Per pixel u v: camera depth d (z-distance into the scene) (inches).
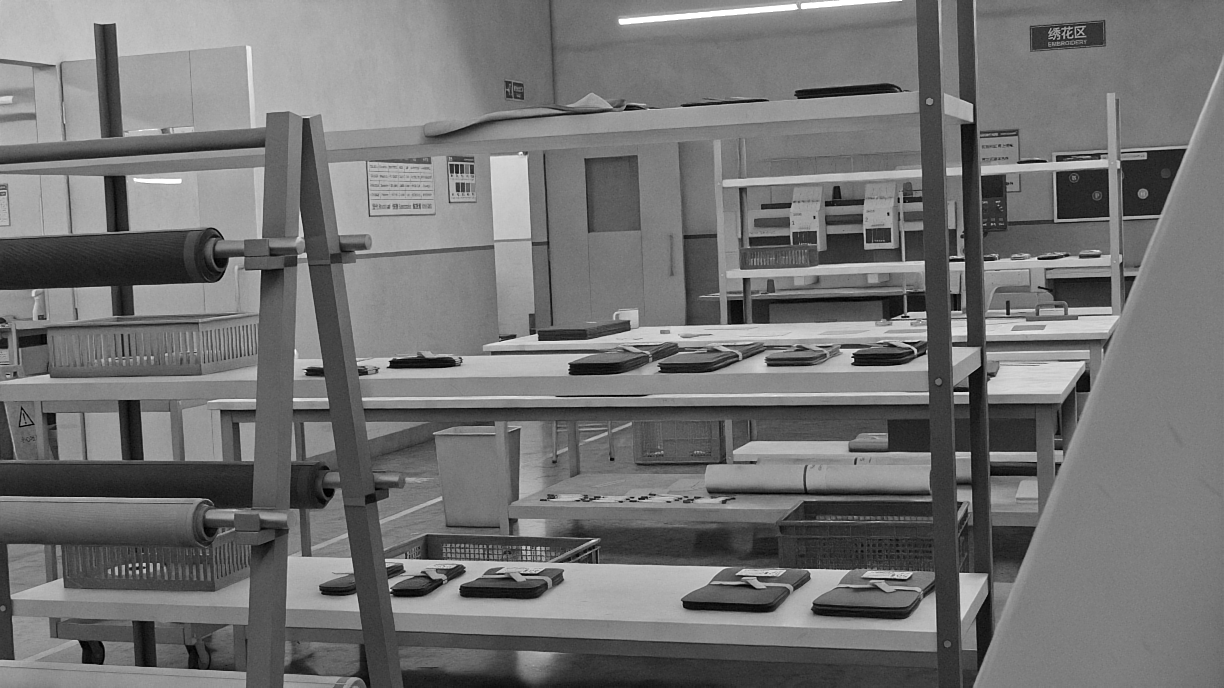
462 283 447.82
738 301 478.25
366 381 122.99
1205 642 23.54
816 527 184.03
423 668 203.85
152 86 286.74
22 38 283.45
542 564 138.78
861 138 484.37
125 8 310.64
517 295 688.40
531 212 506.20
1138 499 23.68
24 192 498.33
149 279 103.26
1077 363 194.17
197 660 203.16
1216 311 23.16
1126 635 23.88
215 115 283.24
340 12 387.74
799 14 487.38
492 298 466.27
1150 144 459.12
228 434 196.29
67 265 104.40
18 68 495.65
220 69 282.25
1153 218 460.34
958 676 110.40
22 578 271.00
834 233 466.00
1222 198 23.02
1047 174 468.47
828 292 448.58
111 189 150.04
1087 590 24.00
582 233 502.31
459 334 445.38
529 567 132.84
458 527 299.53
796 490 269.52
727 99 122.02
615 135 119.24
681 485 284.11
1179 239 23.24
